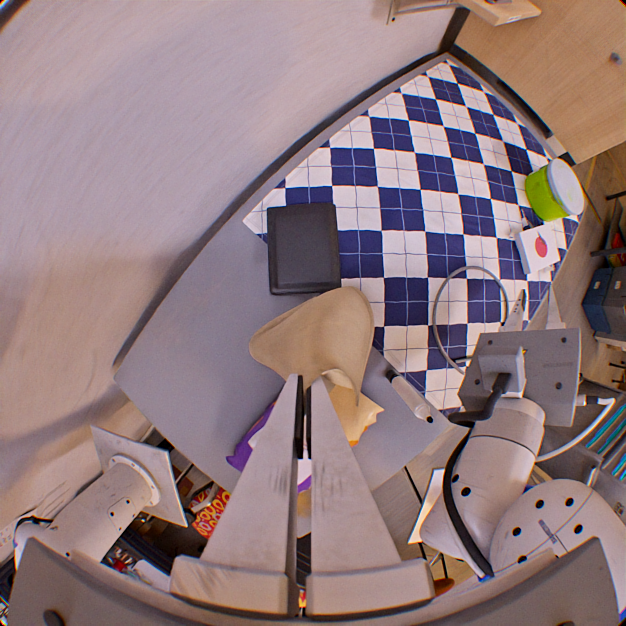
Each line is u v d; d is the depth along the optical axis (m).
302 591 0.435
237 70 0.160
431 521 0.152
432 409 0.351
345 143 0.331
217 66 0.142
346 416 0.301
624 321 0.788
